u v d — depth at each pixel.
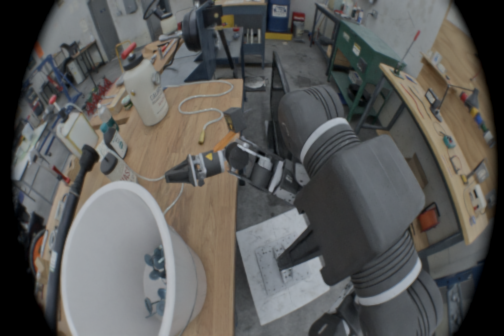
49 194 1.376
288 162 0.429
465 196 0.476
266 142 1.781
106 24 3.009
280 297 0.706
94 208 0.217
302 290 0.718
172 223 0.459
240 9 1.809
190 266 0.279
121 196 0.242
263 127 1.889
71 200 0.402
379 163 0.148
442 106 0.842
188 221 0.464
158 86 0.596
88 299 0.166
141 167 0.555
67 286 0.132
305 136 0.229
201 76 0.903
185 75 0.956
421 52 0.884
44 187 1.428
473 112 0.467
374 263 0.136
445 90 0.719
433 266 0.891
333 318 0.254
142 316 0.281
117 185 0.224
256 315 1.018
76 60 2.744
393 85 1.069
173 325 0.174
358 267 0.142
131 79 0.478
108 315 0.191
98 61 3.488
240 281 1.142
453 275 0.519
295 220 0.898
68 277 0.142
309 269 0.768
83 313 0.137
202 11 0.679
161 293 0.337
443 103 0.824
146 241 0.371
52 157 1.770
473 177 0.538
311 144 0.221
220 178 0.534
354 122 1.980
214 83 0.802
